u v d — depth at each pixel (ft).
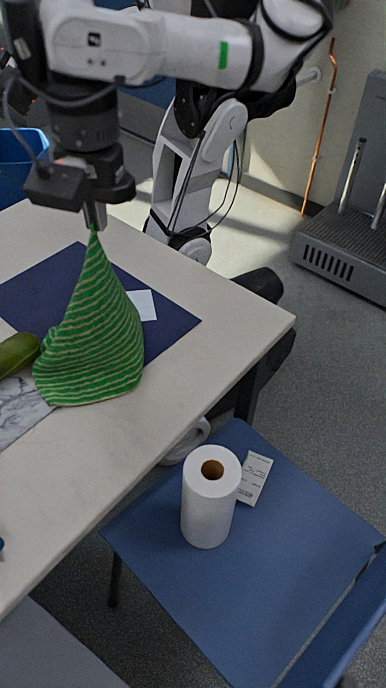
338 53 6.771
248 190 8.962
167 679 4.052
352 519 3.453
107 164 2.146
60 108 1.963
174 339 3.247
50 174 2.013
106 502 2.514
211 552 3.290
